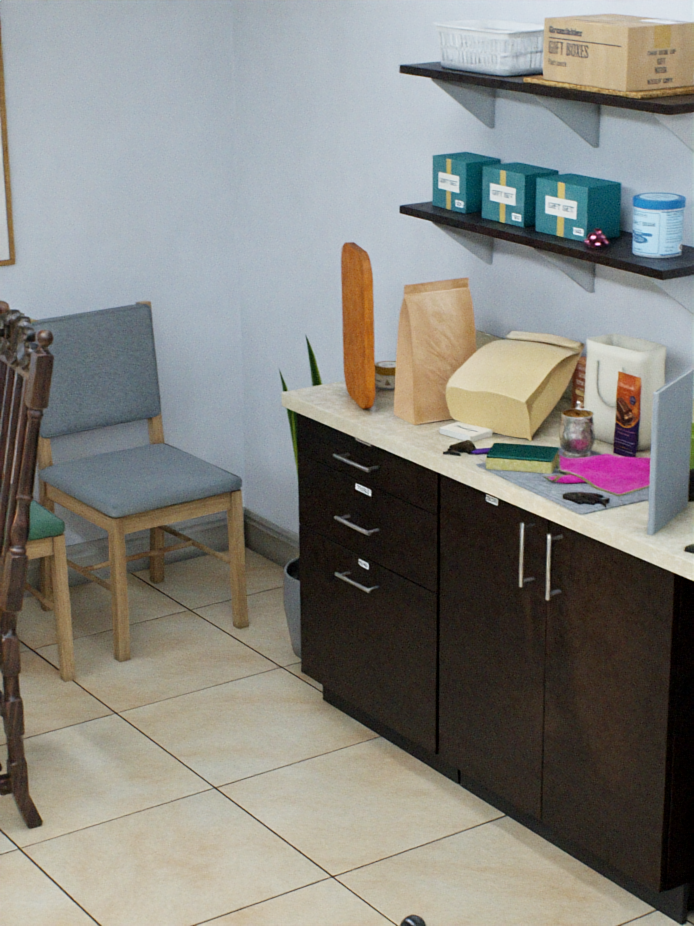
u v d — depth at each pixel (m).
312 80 5.687
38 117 5.715
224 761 4.992
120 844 4.582
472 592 4.531
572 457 4.451
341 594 5.026
